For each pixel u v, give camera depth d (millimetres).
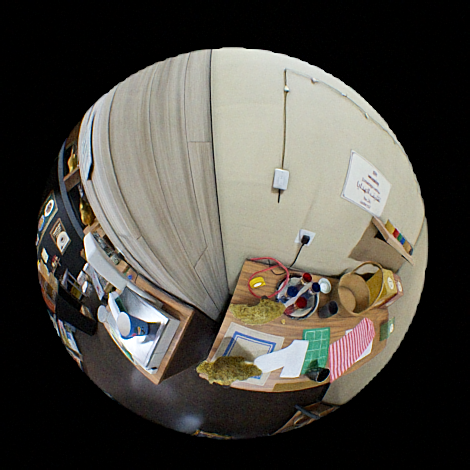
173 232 280
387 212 139
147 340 239
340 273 506
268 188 379
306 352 264
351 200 249
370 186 157
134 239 172
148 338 246
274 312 251
